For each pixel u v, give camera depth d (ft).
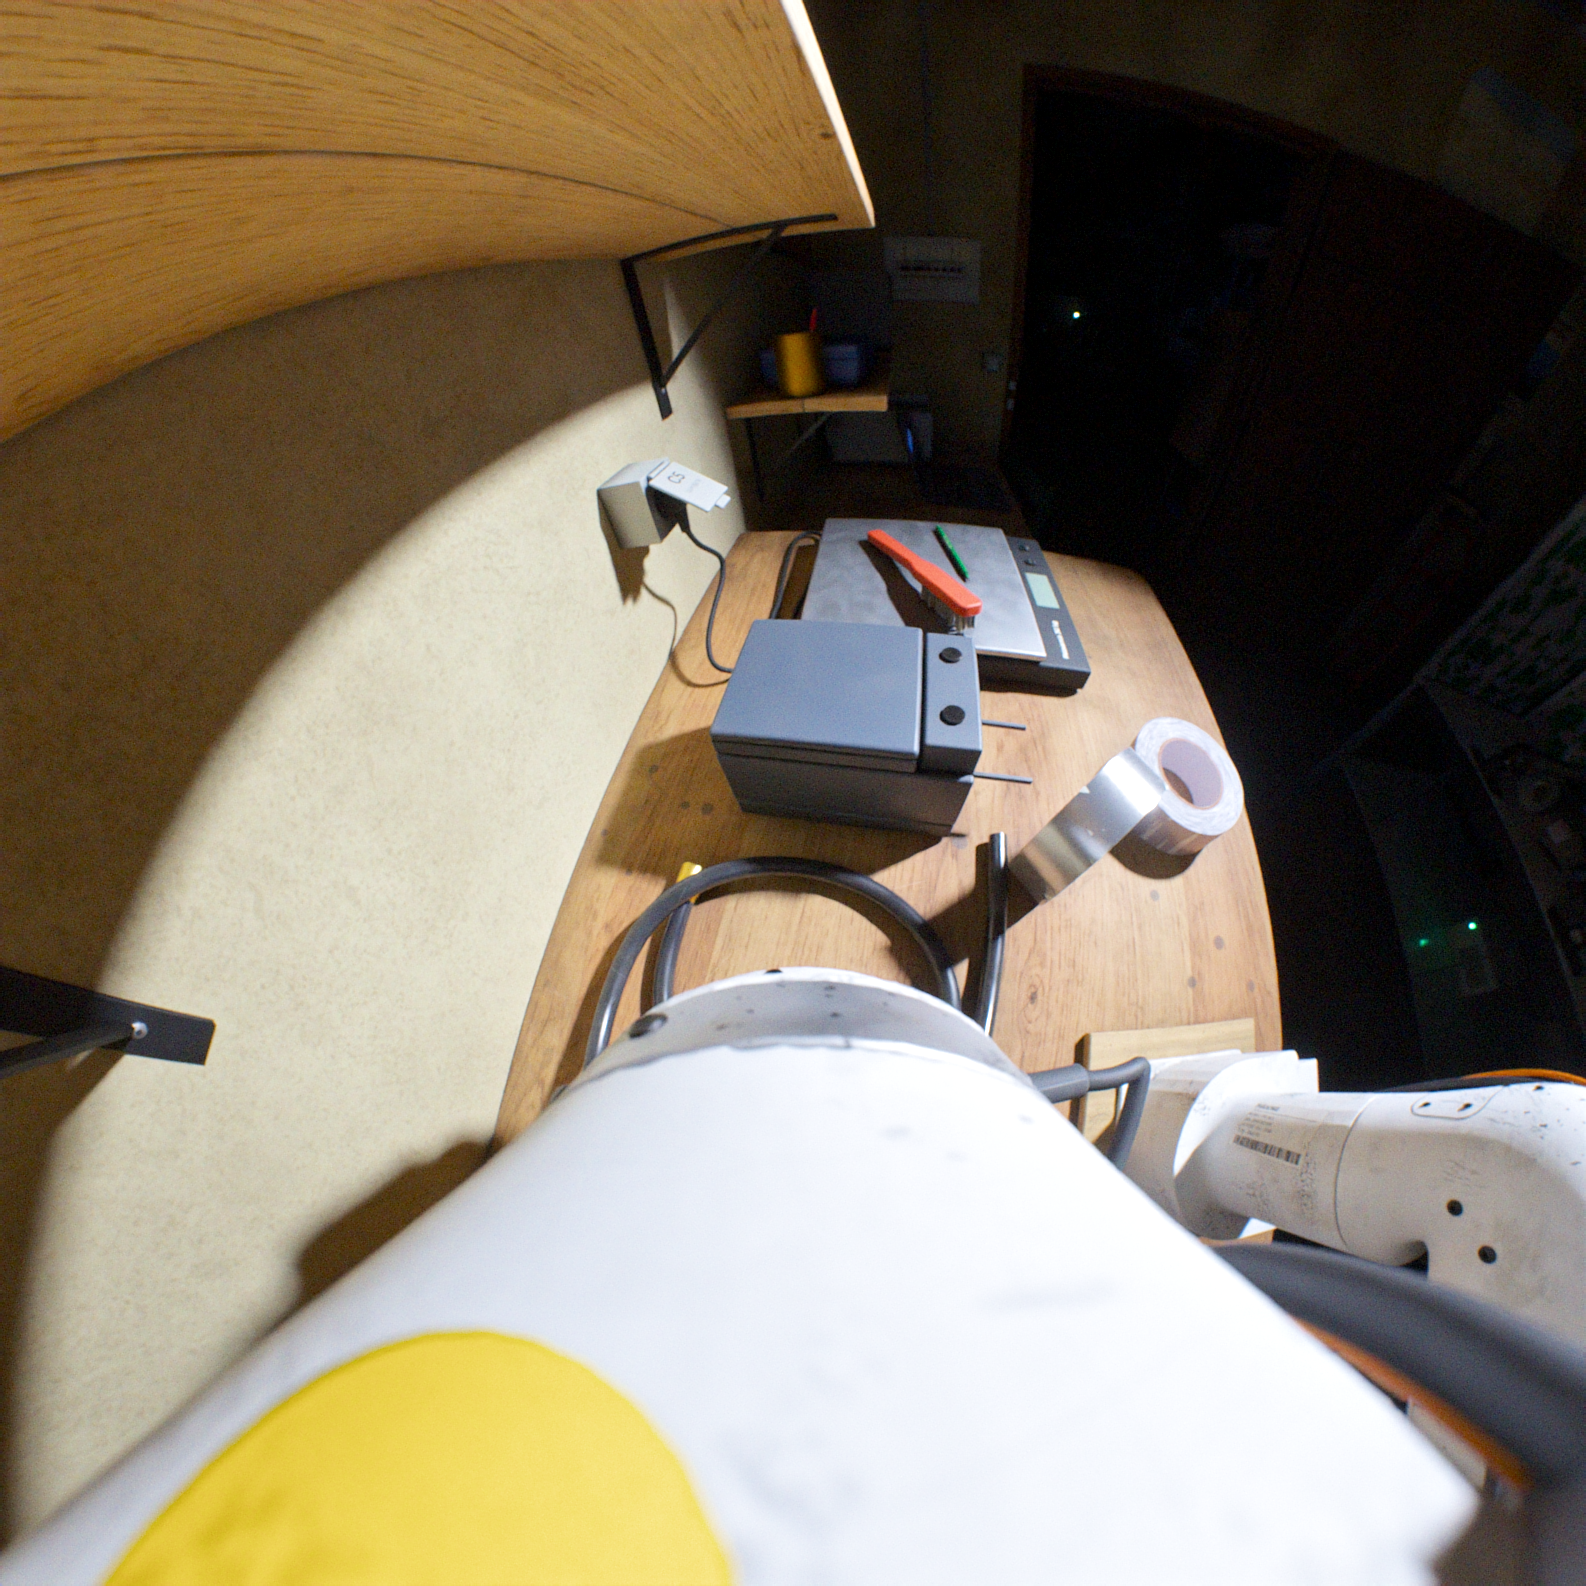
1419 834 2.268
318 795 0.520
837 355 1.639
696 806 1.379
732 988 0.185
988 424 4.007
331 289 0.220
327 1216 0.352
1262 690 4.644
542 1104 0.925
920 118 1.180
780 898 1.192
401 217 0.167
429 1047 0.733
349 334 0.307
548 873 1.205
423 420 0.529
